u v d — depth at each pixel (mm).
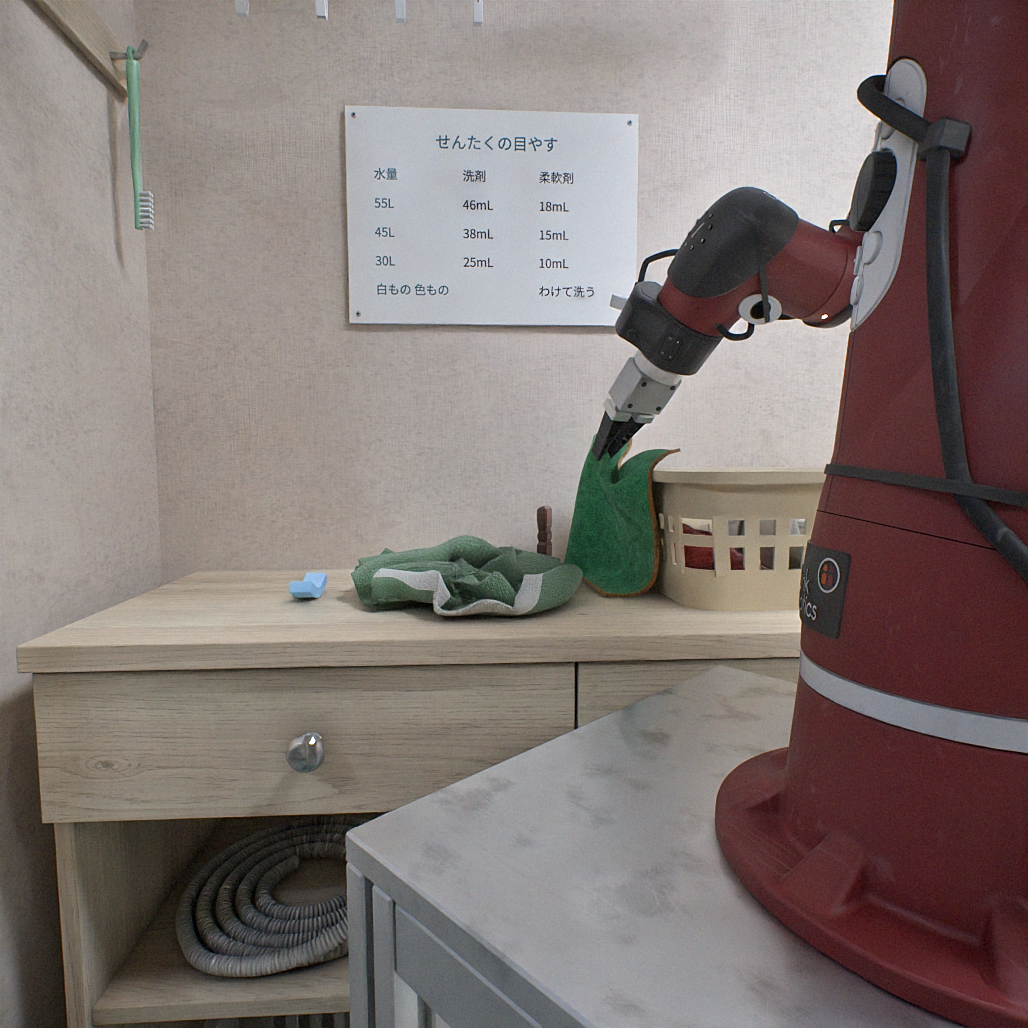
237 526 965
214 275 932
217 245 928
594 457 831
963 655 234
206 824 931
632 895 276
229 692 596
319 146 925
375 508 974
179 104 909
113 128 841
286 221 931
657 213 961
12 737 646
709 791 362
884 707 256
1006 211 235
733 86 952
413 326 955
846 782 269
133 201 890
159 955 715
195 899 792
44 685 586
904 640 248
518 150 934
